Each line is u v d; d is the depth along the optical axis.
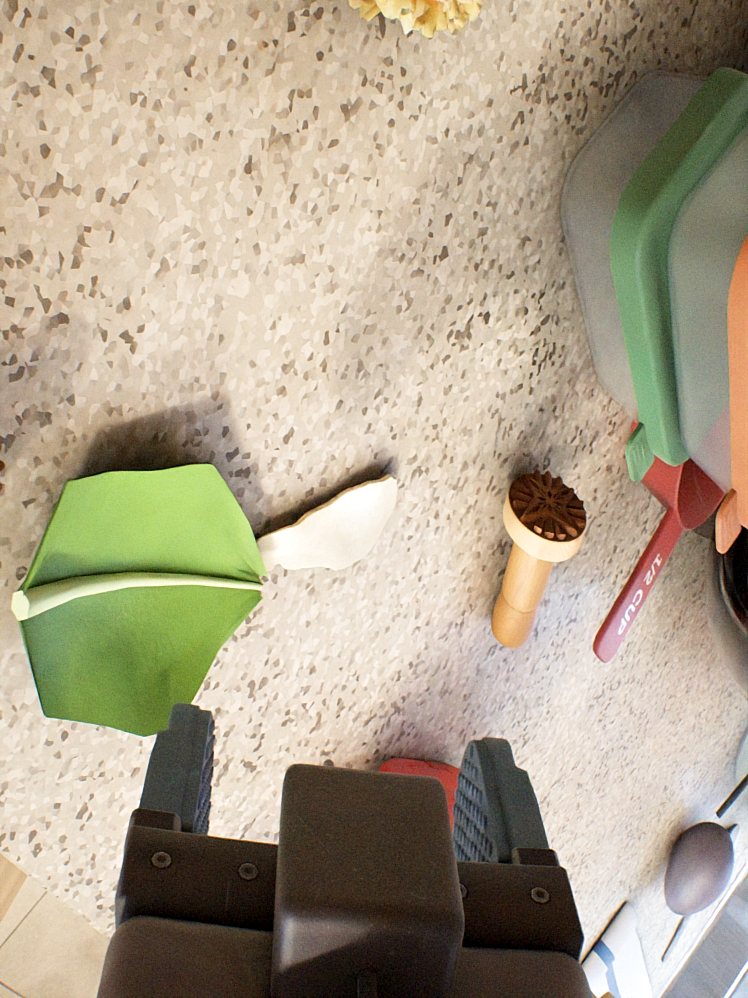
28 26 0.244
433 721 0.501
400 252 0.366
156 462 0.327
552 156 0.402
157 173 0.288
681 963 1.066
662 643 0.662
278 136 0.311
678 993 1.403
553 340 0.449
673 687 0.708
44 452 0.297
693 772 0.818
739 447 0.388
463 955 0.177
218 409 0.337
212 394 0.333
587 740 0.638
